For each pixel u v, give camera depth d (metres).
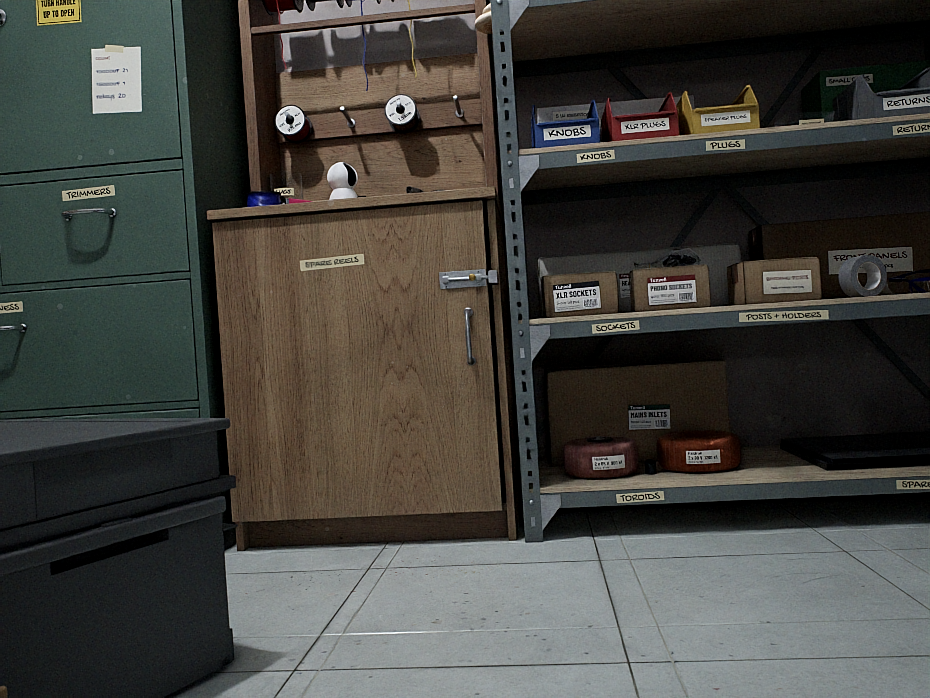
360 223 1.780
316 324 1.794
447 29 2.237
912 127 1.664
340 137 2.232
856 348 2.140
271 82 2.226
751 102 1.761
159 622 1.044
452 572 1.562
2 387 1.861
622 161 1.725
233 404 1.816
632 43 2.094
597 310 1.789
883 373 2.134
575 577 1.479
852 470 1.724
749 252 2.164
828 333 2.146
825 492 1.693
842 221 1.974
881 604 1.239
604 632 1.197
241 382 1.814
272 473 1.810
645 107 2.004
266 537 1.868
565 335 1.743
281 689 1.069
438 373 1.768
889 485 1.680
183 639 1.077
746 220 2.163
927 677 0.981
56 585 0.922
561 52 2.126
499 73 1.744
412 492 1.778
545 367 2.224
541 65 2.195
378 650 1.184
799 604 1.262
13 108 1.847
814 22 2.029
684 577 1.437
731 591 1.345
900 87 1.870
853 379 2.142
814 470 1.753
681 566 1.504
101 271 1.832
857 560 1.471
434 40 2.241
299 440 1.802
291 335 1.800
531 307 2.225
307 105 2.250
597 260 2.040
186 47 1.813
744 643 1.122
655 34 2.041
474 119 2.185
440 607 1.359
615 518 1.928
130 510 1.009
